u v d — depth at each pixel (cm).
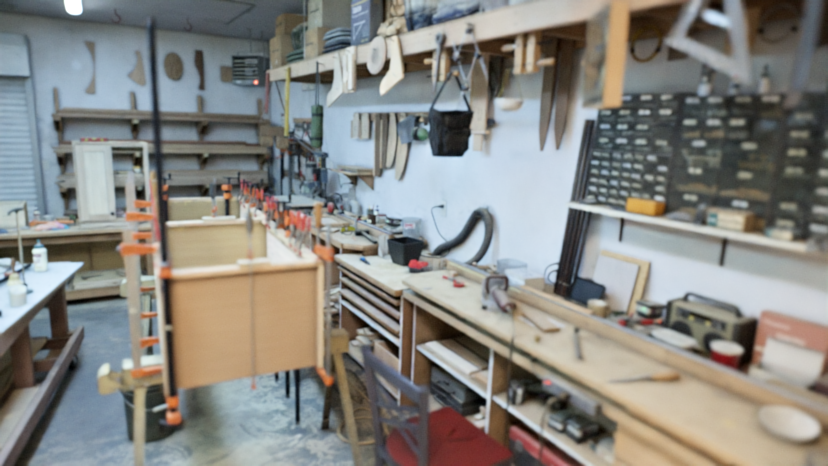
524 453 249.2
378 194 475.9
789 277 194.1
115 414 309.9
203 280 197.5
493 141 333.2
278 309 212.7
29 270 335.9
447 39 264.6
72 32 614.5
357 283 371.8
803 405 157.5
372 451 283.0
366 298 370.0
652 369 191.7
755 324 196.4
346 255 381.0
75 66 621.9
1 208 461.0
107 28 630.9
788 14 185.2
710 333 200.7
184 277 191.4
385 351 338.9
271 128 554.6
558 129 277.5
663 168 217.8
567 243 271.3
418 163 412.9
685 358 188.9
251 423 305.4
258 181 716.7
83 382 345.9
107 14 579.2
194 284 196.3
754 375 183.5
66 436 287.1
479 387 265.6
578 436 215.6
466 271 300.0
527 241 312.8
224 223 292.8
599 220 266.5
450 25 261.6
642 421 173.6
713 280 218.5
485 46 294.3
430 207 402.3
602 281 260.3
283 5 505.3
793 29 181.6
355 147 511.2
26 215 484.8
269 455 276.6
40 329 428.8
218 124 714.0
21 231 455.1
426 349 308.9
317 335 221.6
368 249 377.1
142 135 670.3
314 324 221.0
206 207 376.1
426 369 321.6
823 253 162.3
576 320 231.8
